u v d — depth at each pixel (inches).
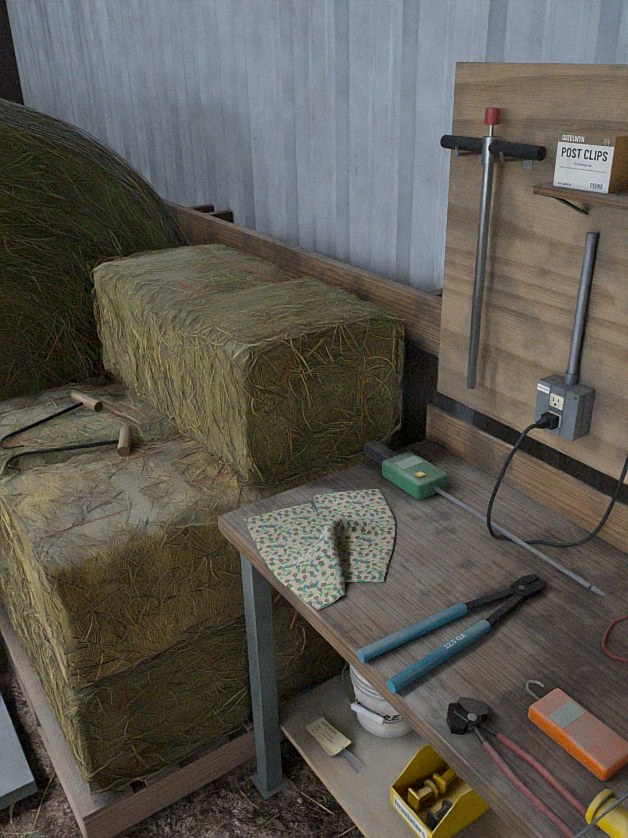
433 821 64.81
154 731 73.04
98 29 142.75
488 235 63.10
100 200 91.80
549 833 38.66
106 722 68.94
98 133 157.58
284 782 79.67
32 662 87.99
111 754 70.61
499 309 64.31
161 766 75.27
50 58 170.22
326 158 93.61
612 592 55.28
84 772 72.39
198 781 78.20
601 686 47.32
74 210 89.34
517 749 42.66
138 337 80.91
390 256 88.61
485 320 66.05
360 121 86.29
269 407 66.32
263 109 102.82
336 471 73.83
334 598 54.71
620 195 48.12
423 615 53.44
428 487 66.47
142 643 67.36
